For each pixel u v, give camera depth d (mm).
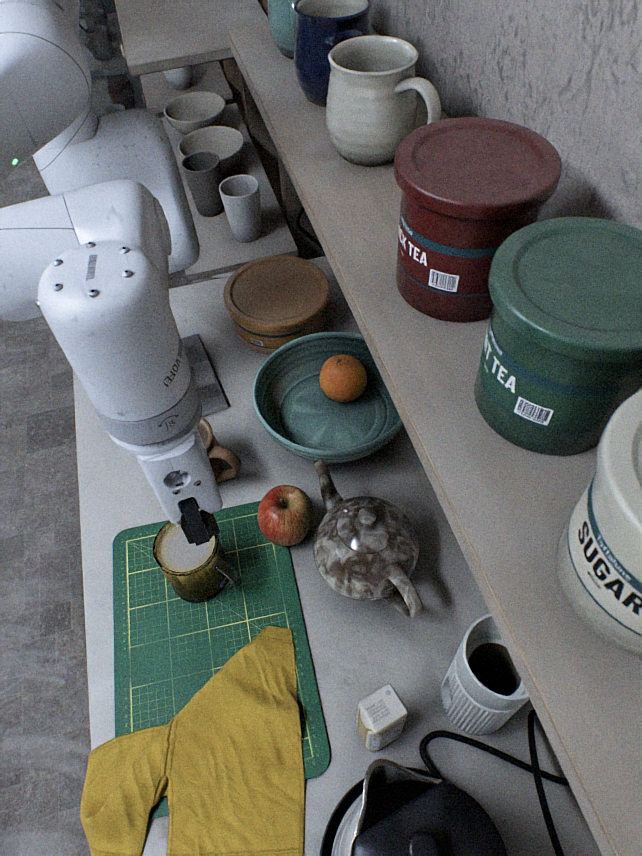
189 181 1284
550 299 345
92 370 383
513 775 665
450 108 722
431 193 408
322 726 698
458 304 477
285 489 813
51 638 1679
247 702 701
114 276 357
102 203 402
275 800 655
